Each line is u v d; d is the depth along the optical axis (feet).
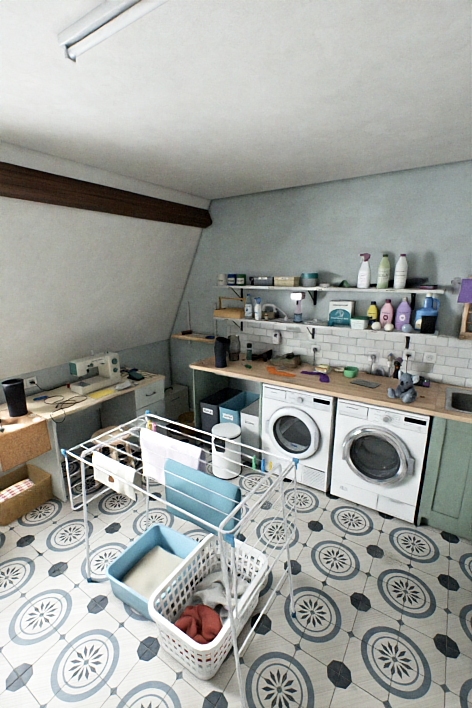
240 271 11.188
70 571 6.635
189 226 11.113
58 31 3.324
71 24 3.232
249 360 10.816
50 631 5.530
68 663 5.075
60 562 6.843
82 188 7.512
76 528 7.749
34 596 6.129
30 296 8.117
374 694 4.673
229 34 3.387
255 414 11.004
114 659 5.123
